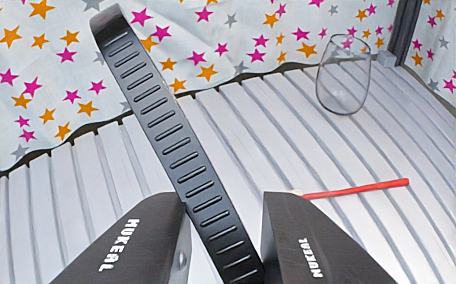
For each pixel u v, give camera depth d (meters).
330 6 0.368
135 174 0.418
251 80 0.468
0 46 0.272
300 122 0.424
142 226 0.097
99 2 0.285
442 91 0.423
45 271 0.381
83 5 0.280
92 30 0.095
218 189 0.105
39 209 0.418
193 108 0.453
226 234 0.108
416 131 0.404
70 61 0.352
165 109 0.098
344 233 0.090
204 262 0.361
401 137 0.400
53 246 0.393
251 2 0.346
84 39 0.326
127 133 0.450
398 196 0.365
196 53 0.403
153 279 0.078
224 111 0.444
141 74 0.095
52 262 0.385
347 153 0.396
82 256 0.087
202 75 0.443
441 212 0.351
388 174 0.379
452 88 0.399
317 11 0.370
